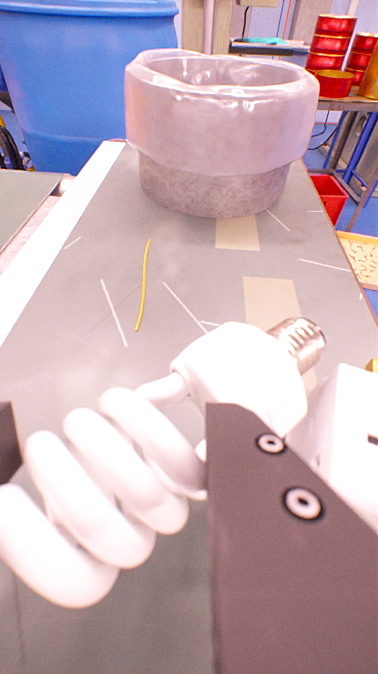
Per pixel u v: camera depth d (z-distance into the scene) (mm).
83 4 611
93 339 226
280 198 391
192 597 133
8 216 346
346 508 56
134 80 299
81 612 128
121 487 80
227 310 252
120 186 397
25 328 230
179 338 230
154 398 116
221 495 58
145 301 255
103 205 361
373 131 2023
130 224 335
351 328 244
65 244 305
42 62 677
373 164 2024
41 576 70
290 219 357
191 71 396
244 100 265
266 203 362
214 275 282
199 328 237
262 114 277
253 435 77
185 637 125
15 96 778
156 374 208
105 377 205
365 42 1317
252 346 116
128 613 129
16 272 274
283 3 2461
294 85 273
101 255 295
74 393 196
